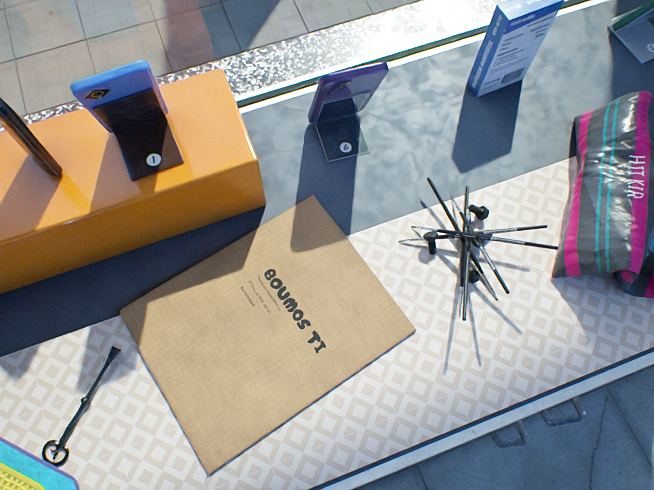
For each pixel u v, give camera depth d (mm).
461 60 780
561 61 779
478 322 631
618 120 659
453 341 622
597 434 1118
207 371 605
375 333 622
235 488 564
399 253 664
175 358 610
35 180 581
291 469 571
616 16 812
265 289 639
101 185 578
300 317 629
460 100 754
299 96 756
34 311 639
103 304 642
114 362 613
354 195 697
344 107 694
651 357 619
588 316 633
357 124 739
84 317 636
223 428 582
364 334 621
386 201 694
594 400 1144
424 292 645
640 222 601
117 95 497
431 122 740
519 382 605
